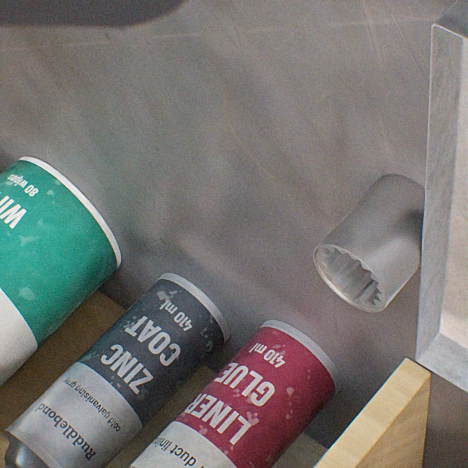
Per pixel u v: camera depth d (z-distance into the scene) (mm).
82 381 660
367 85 415
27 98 678
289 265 577
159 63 522
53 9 76
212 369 793
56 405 651
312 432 737
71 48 581
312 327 613
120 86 571
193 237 644
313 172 491
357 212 435
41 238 705
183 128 553
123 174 653
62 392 658
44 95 655
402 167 438
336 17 399
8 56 652
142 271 751
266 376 612
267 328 641
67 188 722
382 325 549
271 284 611
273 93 468
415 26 370
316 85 440
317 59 427
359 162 458
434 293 471
